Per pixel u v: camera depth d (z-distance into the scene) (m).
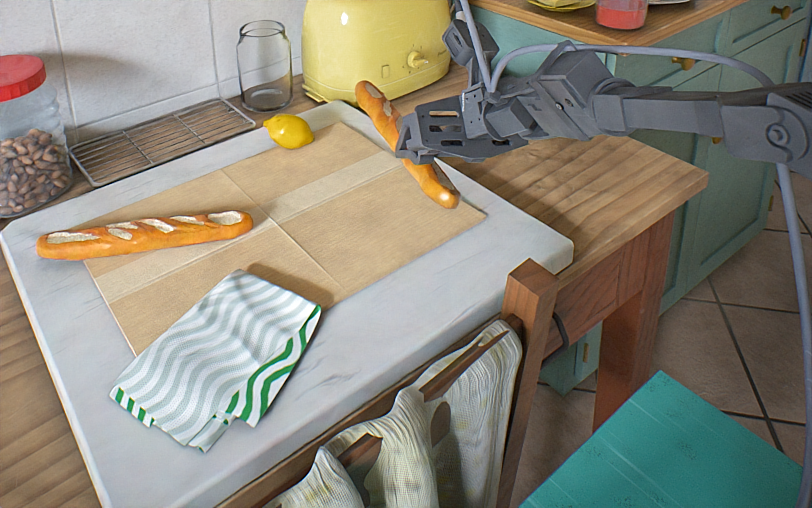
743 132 0.357
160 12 1.125
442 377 0.601
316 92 1.208
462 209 0.845
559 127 0.606
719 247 1.736
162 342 0.656
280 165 0.955
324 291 0.726
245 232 0.812
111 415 0.604
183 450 0.570
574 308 0.876
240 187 0.910
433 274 0.748
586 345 1.413
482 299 0.711
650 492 0.595
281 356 0.642
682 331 1.664
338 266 0.760
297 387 0.622
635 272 0.959
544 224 0.820
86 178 0.986
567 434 1.429
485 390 0.621
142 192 0.918
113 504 0.531
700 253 1.656
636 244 0.939
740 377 1.537
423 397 0.582
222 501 0.559
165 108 1.175
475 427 0.625
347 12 1.123
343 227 0.823
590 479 0.608
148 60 1.134
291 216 0.848
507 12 1.390
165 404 0.603
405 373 0.657
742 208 1.766
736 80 1.546
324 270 0.755
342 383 0.623
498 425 0.666
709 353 1.601
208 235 0.797
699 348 1.615
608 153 1.008
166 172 0.961
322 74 1.170
